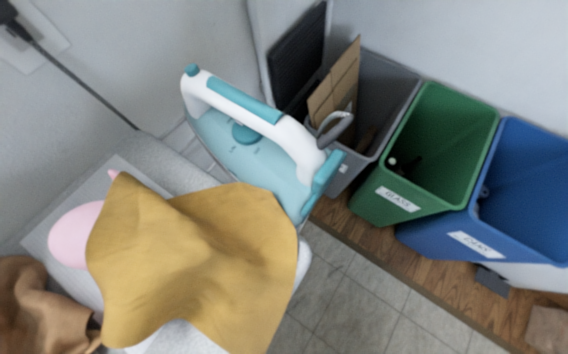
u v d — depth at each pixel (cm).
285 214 28.4
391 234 117.1
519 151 84.1
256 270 26.9
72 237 22.9
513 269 95.0
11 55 25.9
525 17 60.2
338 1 84.1
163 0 36.9
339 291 107.2
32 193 35.8
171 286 22.5
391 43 85.0
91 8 30.0
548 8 56.7
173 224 24.1
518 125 77.6
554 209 70.8
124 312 20.7
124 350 25.5
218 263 24.4
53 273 28.5
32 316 25.6
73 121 35.2
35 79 29.1
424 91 86.4
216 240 25.9
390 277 109.4
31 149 32.6
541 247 67.6
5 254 29.4
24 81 28.3
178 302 24.1
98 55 33.4
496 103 80.5
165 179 33.3
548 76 66.8
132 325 20.8
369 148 109.6
